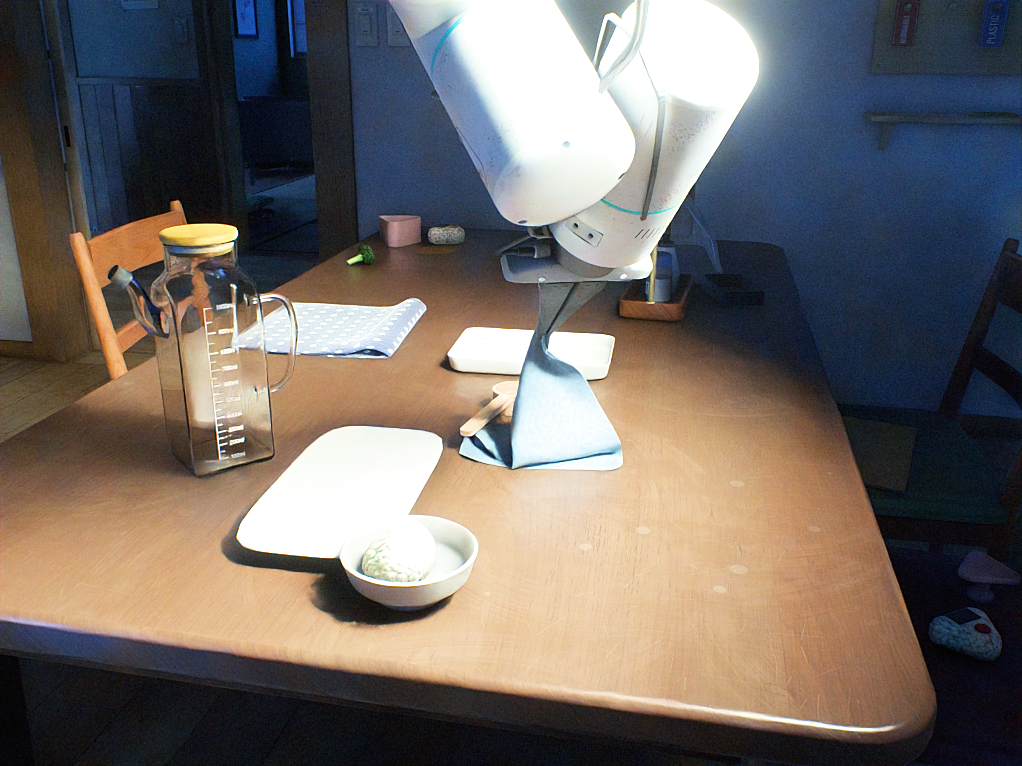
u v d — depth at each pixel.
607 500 0.866
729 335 1.359
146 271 4.924
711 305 1.514
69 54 5.132
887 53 2.615
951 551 2.255
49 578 0.735
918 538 1.526
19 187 3.321
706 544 0.792
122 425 1.027
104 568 0.749
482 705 0.626
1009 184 2.677
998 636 1.076
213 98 5.008
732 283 1.630
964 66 2.587
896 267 2.815
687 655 0.648
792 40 2.668
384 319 1.368
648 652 0.651
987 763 0.970
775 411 1.079
